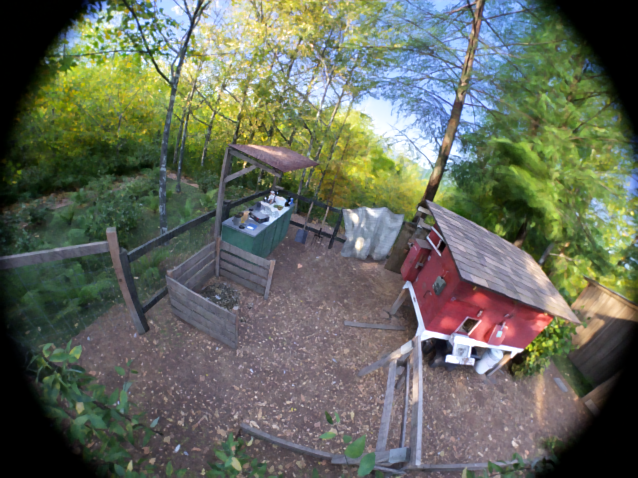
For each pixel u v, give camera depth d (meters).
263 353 2.048
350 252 4.797
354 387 1.925
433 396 1.891
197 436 1.069
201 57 2.562
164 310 1.979
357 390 1.891
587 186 2.271
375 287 3.974
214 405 1.337
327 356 2.265
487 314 1.769
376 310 3.333
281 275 3.476
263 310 2.649
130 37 1.167
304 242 4.706
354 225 4.491
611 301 2.066
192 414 1.215
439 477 1.019
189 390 1.359
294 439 1.244
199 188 5.419
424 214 5.482
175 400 1.247
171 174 6.387
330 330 2.681
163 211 2.795
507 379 2.136
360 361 2.298
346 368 2.157
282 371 1.911
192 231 3.710
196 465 0.835
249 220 3.001
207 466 0.865
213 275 2.833
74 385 0.370
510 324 1.758
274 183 4.261
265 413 1.412
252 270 2.747
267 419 1.362
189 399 1.303
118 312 1.593
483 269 1.581
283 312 2.734
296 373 1.937
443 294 1.914
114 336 1.349
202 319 1.847
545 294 1.559
